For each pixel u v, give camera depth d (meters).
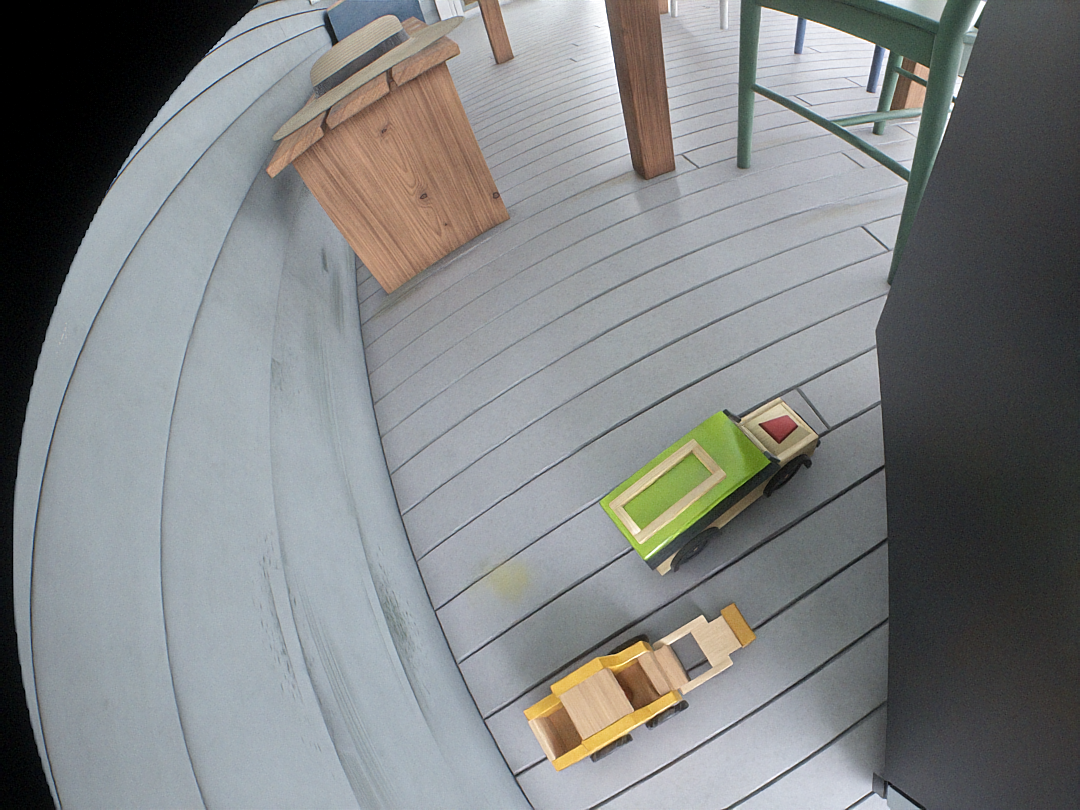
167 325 0.158
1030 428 0.245
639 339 0.673
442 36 0.334
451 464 0.620
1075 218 0.172
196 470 0.212
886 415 0.564
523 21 1.290
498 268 0.715
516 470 0.619
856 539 0.608
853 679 0.567
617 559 0.596
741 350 0.672
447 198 0.619
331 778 0.249
